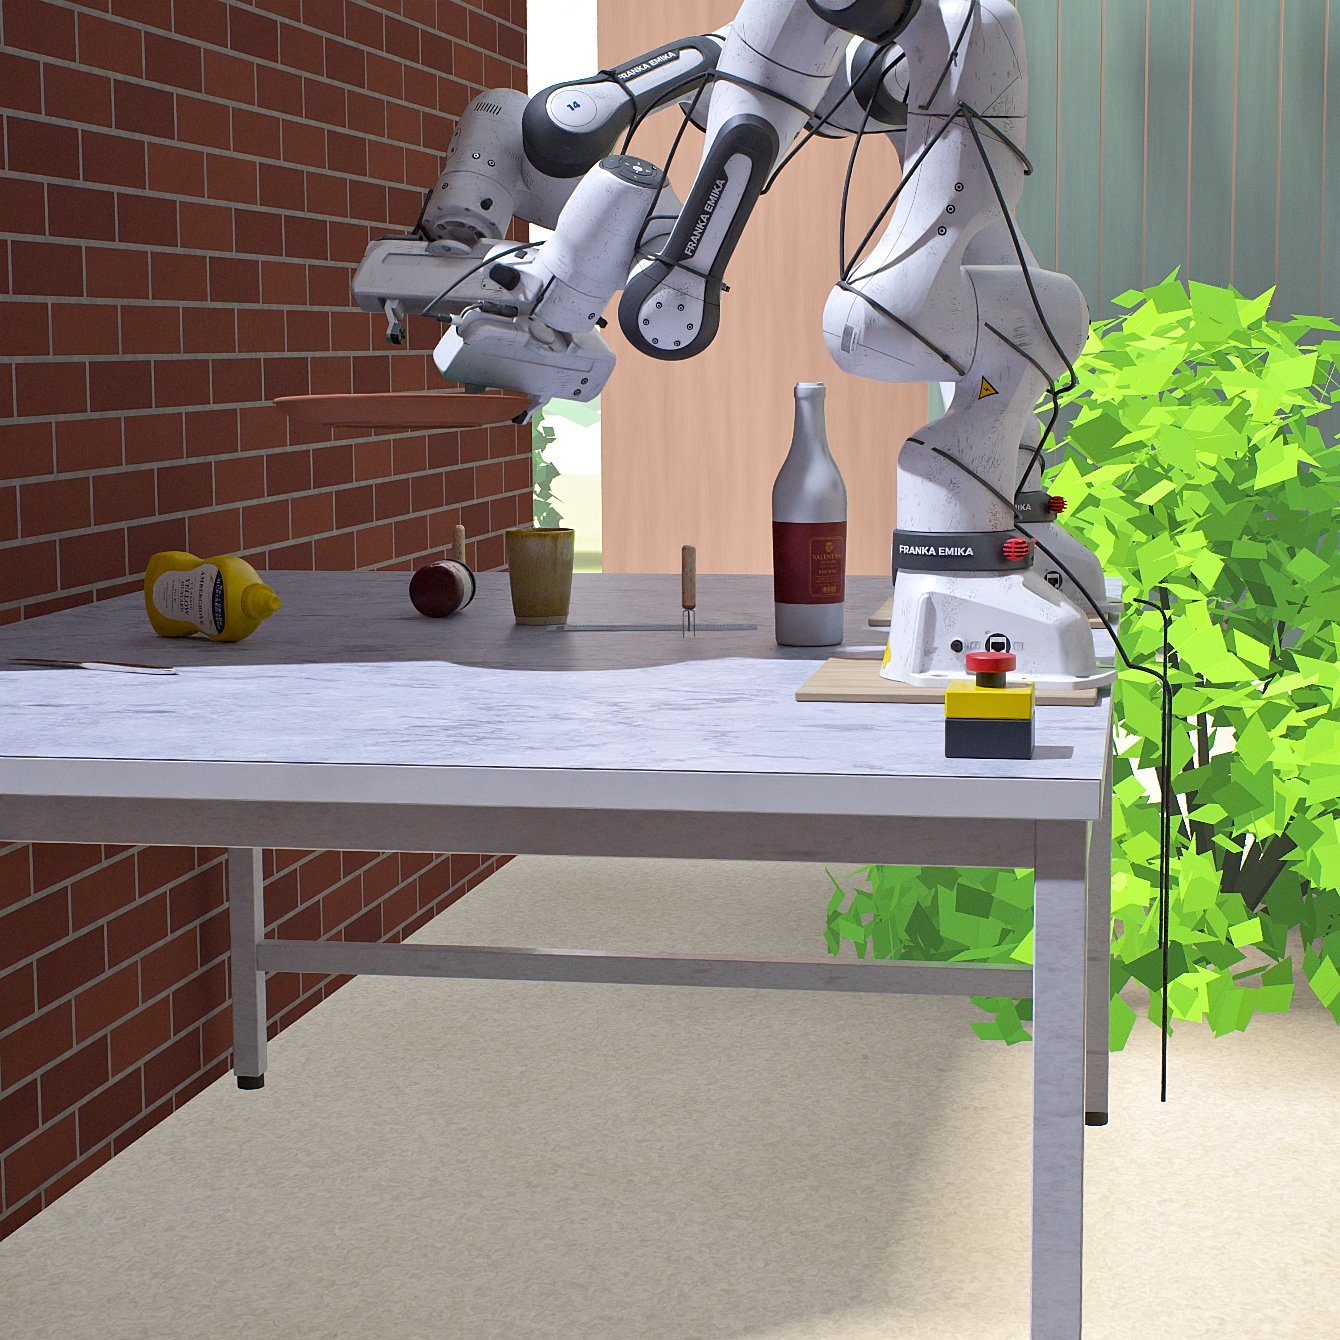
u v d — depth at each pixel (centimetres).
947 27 244.8
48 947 346.6
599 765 211.7
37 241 339.7
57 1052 349.9
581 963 390.5
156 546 380.0
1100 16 931.9
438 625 317.5
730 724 233.9
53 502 345.8
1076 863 205.8
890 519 972.8
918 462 252.8
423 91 504.5
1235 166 929.2
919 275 247.8
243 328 412.7
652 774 209.7
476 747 221.5
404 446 496.5
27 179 336.5
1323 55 919.3
